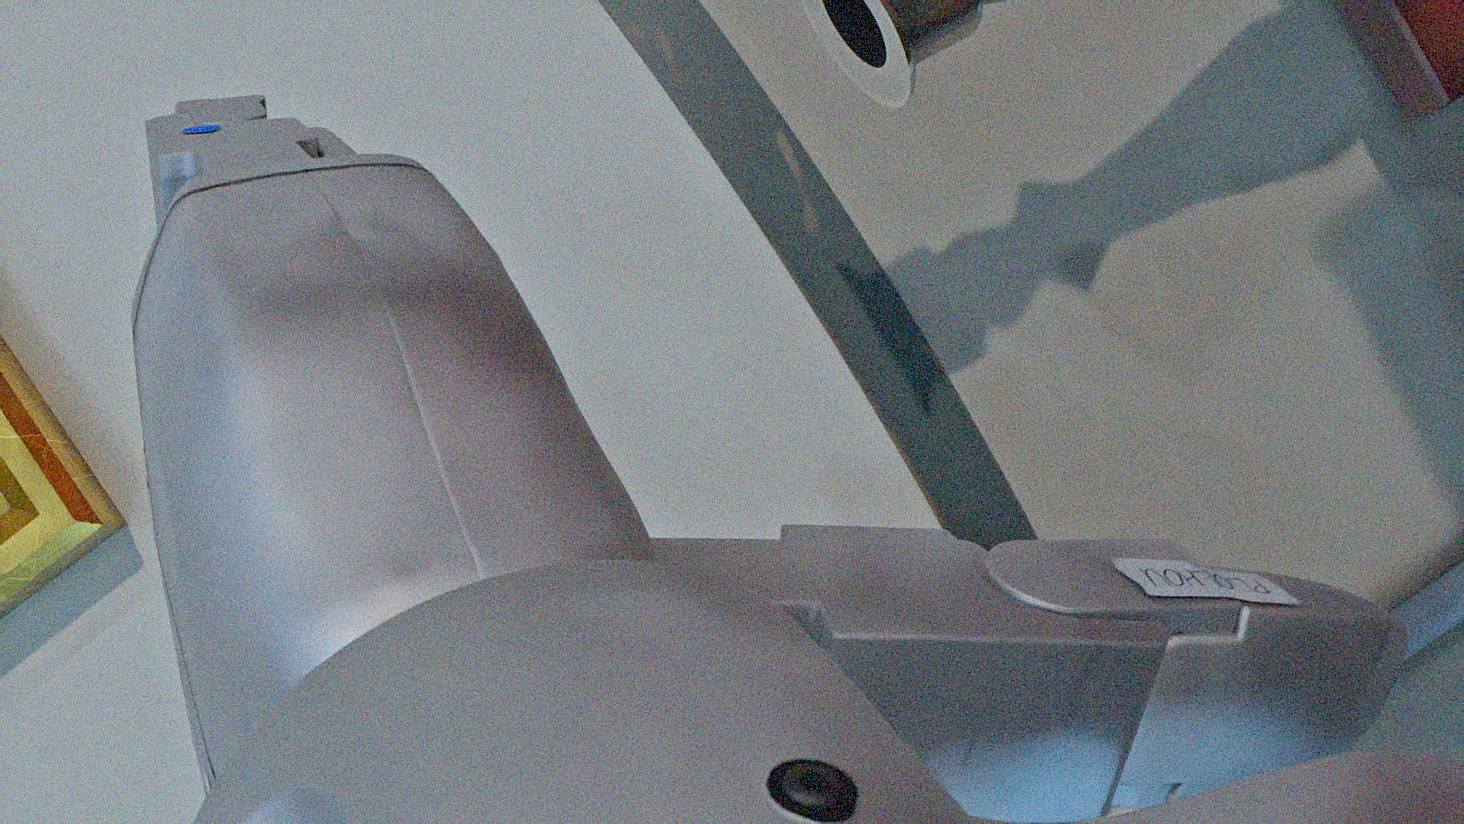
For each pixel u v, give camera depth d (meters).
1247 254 0.316
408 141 0.354
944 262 0.336
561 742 0.071
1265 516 0.336
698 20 0.329
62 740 0.420
